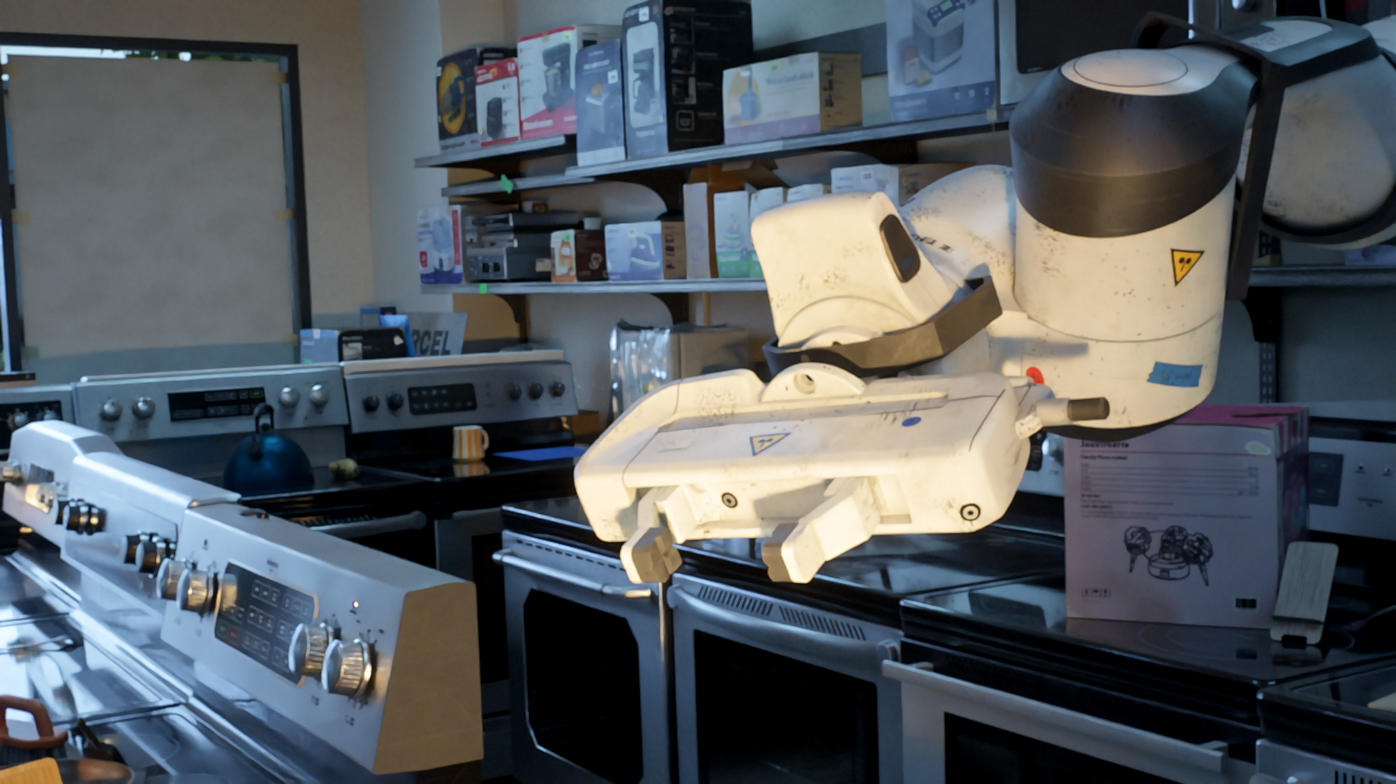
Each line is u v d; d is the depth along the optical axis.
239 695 2.099
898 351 0.760
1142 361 0.781
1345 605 2.661
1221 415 2.661
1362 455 2.738
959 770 2.741
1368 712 2.039
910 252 0.769
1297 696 2.122
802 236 0.766
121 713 2.234
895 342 0.759
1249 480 2.498
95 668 2.502
